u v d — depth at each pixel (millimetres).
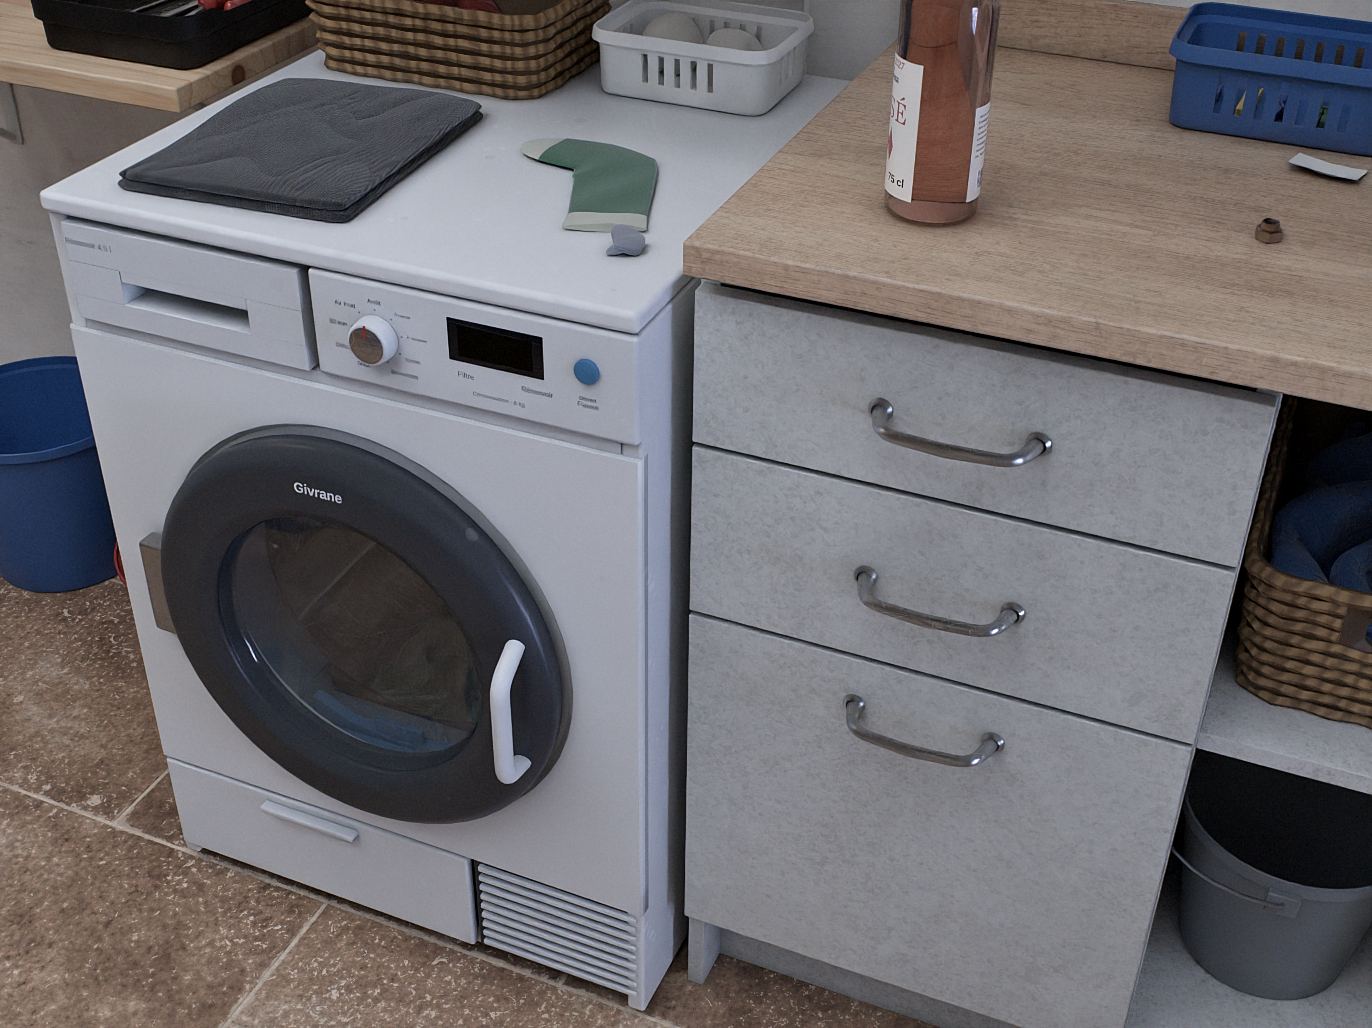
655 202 1464
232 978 1797
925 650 1412
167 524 1589
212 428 1544
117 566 2220
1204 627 1289
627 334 1296
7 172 2398
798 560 1418
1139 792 1398
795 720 1515
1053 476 1274
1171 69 1630
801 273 1246
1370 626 1385
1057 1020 1578
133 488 1635
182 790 1874
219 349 1481
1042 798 1444
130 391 1564
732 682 1522
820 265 1240
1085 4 1631
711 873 1670
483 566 1449
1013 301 1192
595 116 1646
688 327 1390
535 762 1553
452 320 1354
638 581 1427
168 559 1606
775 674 1496
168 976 1798
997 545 1327
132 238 1454
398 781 1643
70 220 1482
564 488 1405
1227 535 1239
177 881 1916
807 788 1553
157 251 1450
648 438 1363
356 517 1466
